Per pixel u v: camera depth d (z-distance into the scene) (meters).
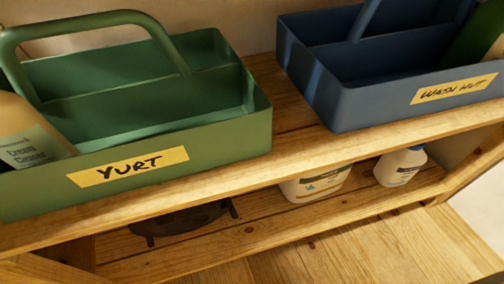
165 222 0.579
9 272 0.368
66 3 0.432
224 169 0.394
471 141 0.730
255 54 0.603
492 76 0.407
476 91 0.431
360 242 0.804
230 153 0.374
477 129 0.703
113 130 0.435
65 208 0.361
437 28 0.464
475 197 0.775
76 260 0.801
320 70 0.396
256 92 0.374
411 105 0.414
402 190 0.768
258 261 0.779
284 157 0.404
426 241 0.798
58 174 0.302
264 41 0.597
